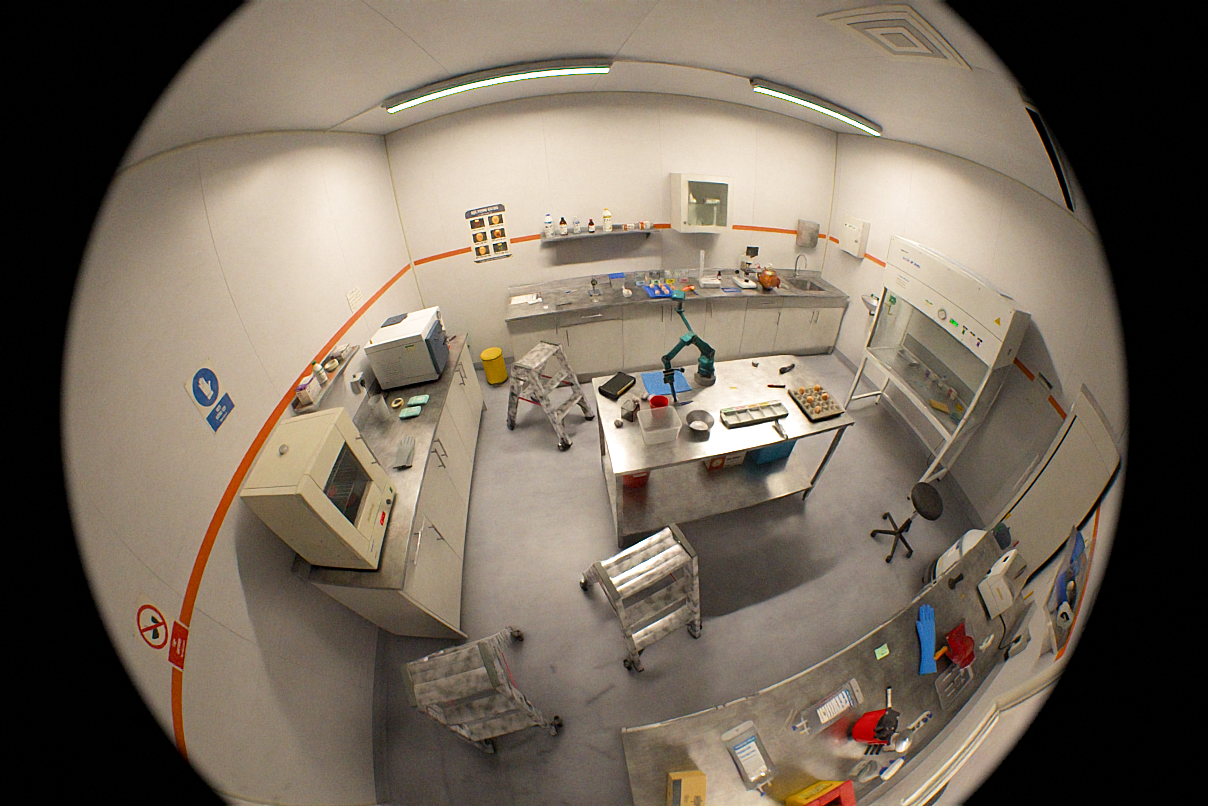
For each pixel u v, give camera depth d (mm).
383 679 1433
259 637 695
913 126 1082
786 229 3339
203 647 363
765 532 2182
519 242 3179
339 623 1289
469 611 1897
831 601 1670
